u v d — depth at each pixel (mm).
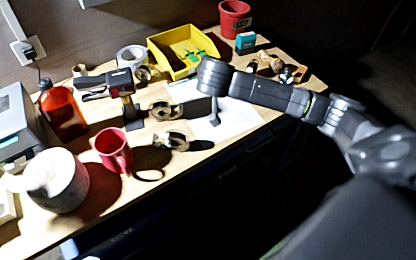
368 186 161
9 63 687
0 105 577
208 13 1026
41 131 653
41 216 562
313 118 524
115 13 795
